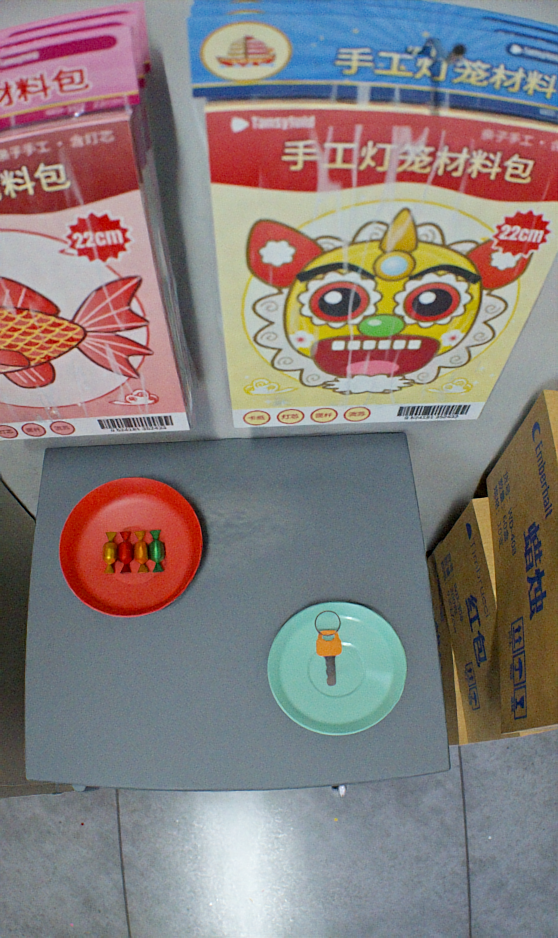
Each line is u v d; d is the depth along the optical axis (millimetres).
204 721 496
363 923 768
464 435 671
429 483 779
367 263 339
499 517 672
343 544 582
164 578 550
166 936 743
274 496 604
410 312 379
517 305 374
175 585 544
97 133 243
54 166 256
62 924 733
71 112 233
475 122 249
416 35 209
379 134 257
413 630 541
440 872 814
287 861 828
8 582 687
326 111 245
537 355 539
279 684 503
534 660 525
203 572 564
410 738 492
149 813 860
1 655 635
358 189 289
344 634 530
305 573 567
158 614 543
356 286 356
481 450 706
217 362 527
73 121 239
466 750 926
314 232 315
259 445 632
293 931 760
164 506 581
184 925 757
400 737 492
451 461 727
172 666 519
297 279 348
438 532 948
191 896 787
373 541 584
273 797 886
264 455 626
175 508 576
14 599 700
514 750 922
